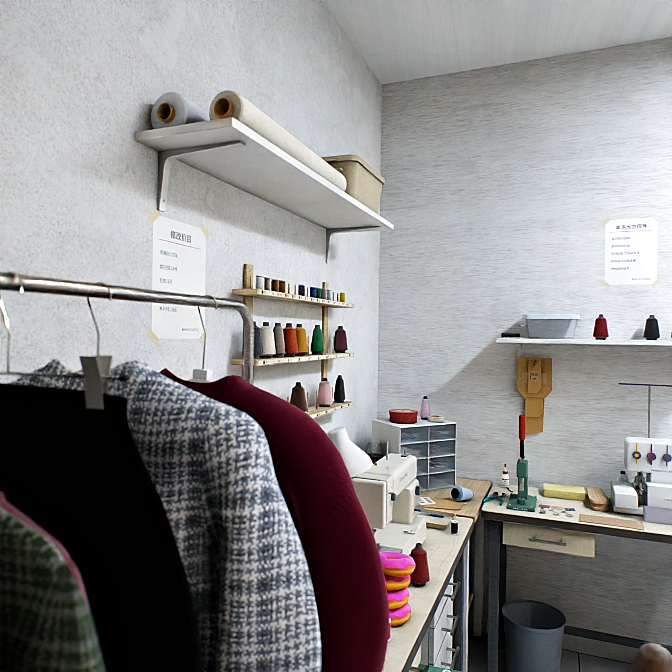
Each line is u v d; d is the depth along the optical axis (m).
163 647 0.522
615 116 2.513
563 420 2.593
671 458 2.184
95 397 0.543
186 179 1.424
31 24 1.004
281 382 1.925
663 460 2.200
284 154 1.368
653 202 2.456
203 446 0.615
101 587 0.535
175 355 1.393
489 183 2.722
